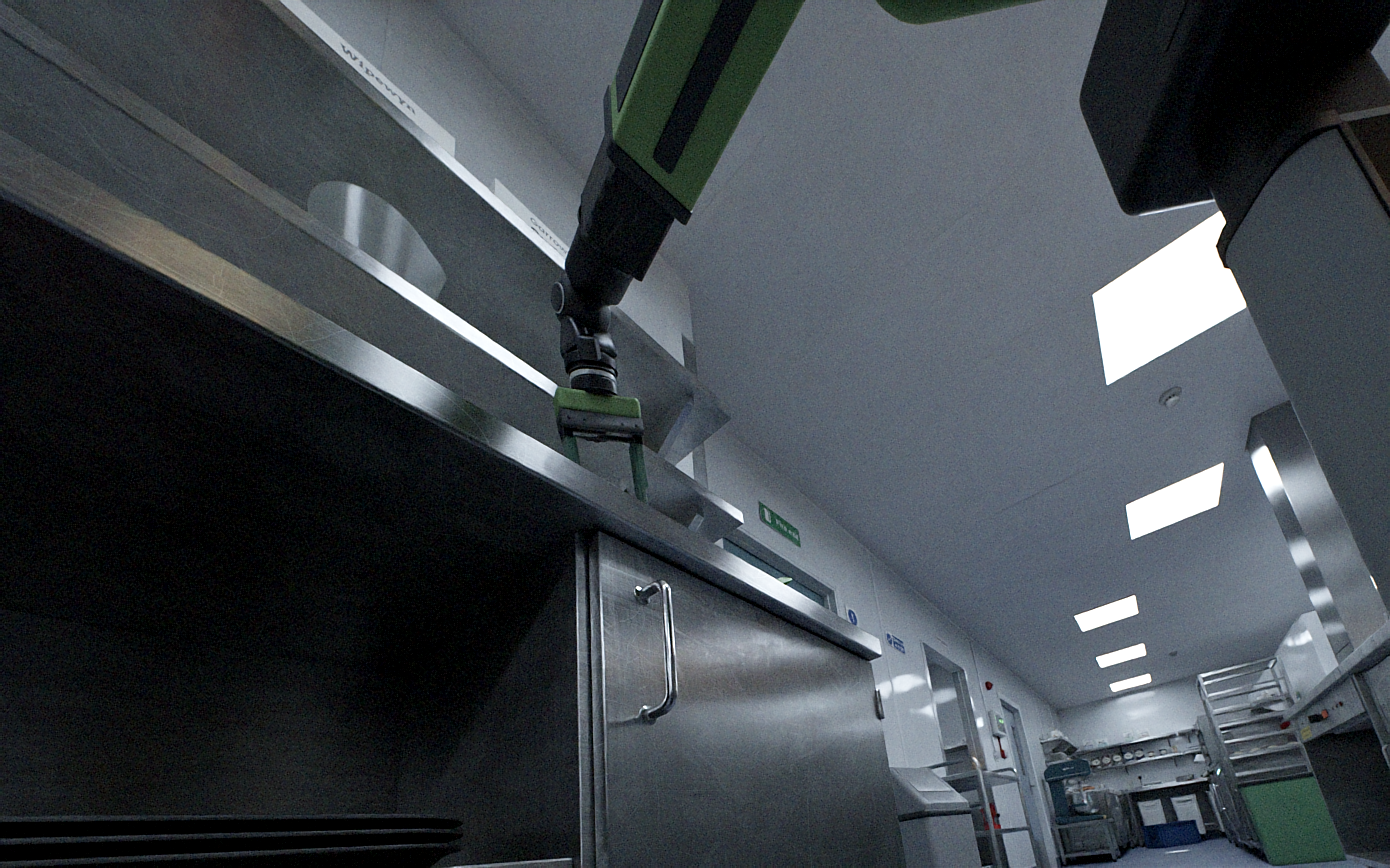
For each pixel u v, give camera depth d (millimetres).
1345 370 319
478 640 654
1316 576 2693
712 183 1597
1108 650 6513
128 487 414
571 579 526
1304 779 3627
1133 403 2670
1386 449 303
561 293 658
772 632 745
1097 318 2195
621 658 511
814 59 1377
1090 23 1380
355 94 732
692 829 530
